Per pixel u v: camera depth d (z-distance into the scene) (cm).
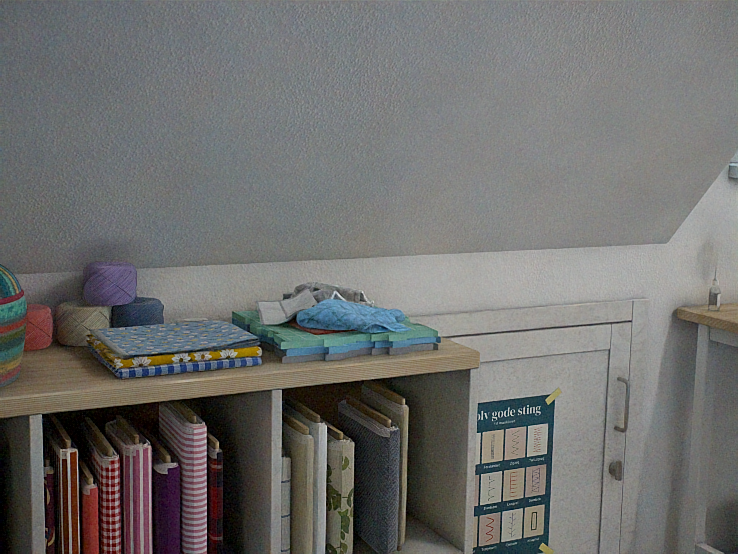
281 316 189.6
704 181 236.3
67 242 184.3
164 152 175.2
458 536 191.0
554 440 244.1
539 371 239.4
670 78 203.8
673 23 191.8
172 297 199.7
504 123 198.0
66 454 158.0
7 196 171.4
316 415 177.8
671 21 191.2
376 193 201.7
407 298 222.5
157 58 159.6
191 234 193.4
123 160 173.6
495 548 240.9
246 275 205.7
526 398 238.8
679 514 266.5
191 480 167.4
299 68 170.5
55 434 166.4
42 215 177.3
